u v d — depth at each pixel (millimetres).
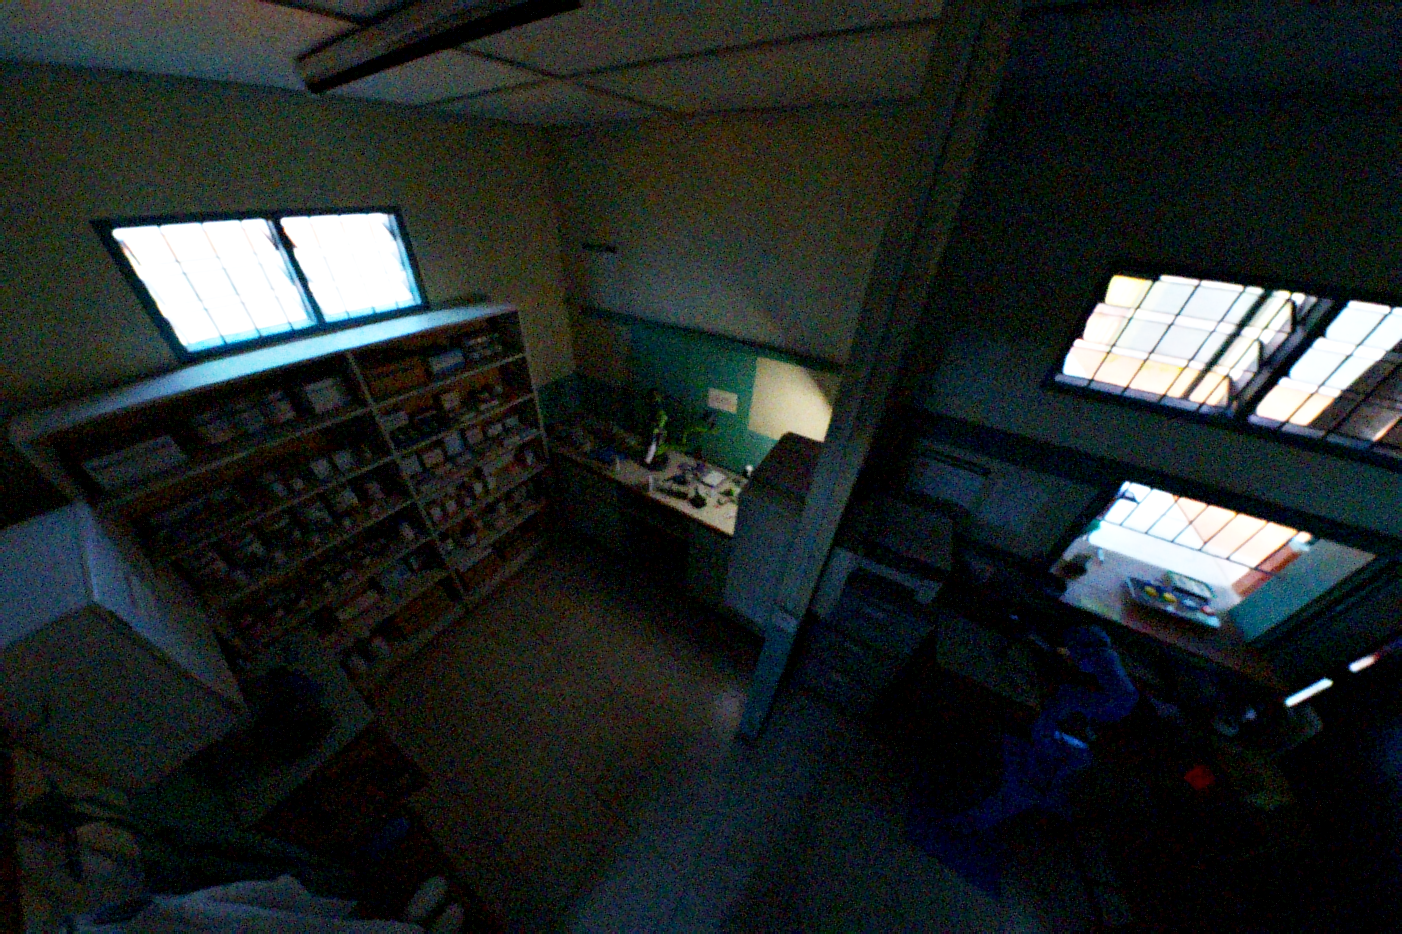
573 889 1570
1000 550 1884
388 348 1929
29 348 1050
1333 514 1216
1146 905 1249
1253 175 1021
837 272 1753
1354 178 925
